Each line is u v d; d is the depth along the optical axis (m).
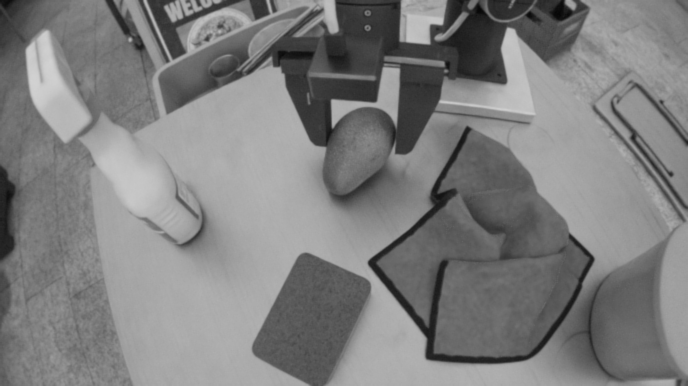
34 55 0.158
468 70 0.378
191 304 0.313
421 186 0.354
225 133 0.392
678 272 0.184
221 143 0.387
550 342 0.281
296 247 0.334
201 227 0.346
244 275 0.324
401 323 0.300
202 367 0.288
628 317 0.221
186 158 0.382
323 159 0.371
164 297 0.316
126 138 0.241
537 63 0.422
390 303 0.308
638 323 0.206
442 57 0.263
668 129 1.240
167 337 0.300
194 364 0.289
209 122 0.401
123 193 0.251
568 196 0.341
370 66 0.212
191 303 0.314
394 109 0.394
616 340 0.234
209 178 0.369
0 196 1.136
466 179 0.351
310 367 0.258
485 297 0.292
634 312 0.214
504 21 0.300
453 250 0.316
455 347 0.279
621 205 0.332
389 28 0.252
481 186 0.345
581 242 0.319
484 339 0.279
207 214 0.352
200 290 0.319
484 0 0.274
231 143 0.386
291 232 0.340
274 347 0.266
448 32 0.346
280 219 0.346
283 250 0.333
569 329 0.284
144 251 0.337
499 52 0.366
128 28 1.453
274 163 0.372
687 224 0.201
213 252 0.334
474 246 0.302
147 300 0.315
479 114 0.383
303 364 0.259
